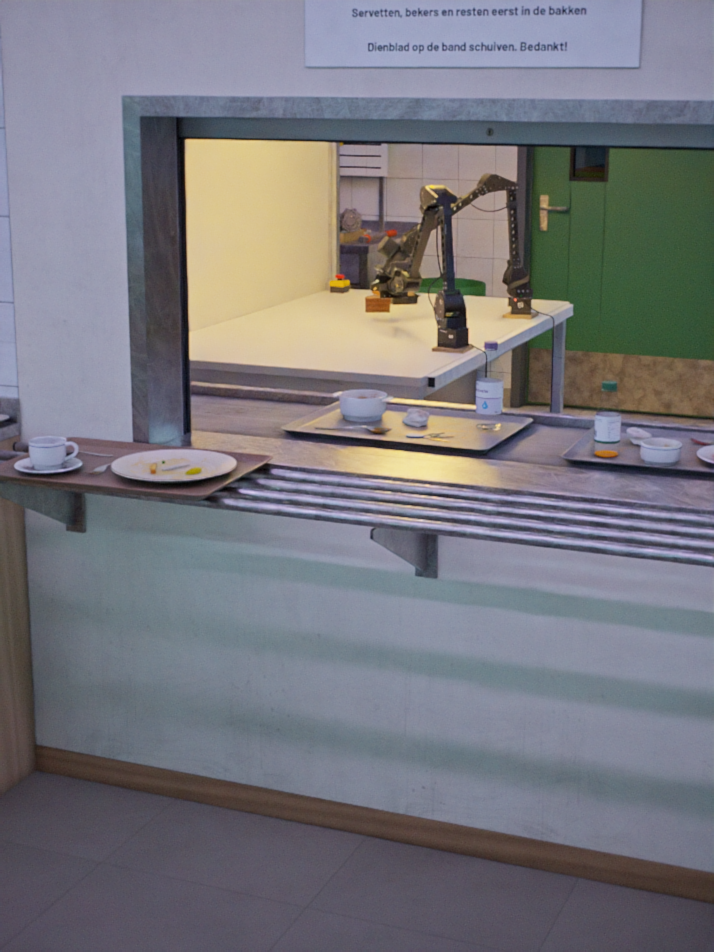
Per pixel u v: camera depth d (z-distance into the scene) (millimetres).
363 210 8316
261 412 3977
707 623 3161
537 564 3274
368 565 3427
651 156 7781
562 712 3329
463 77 3098
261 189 6353
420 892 3331
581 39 2987
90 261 3521
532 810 3409
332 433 3719
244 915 3237
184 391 3698
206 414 3951
